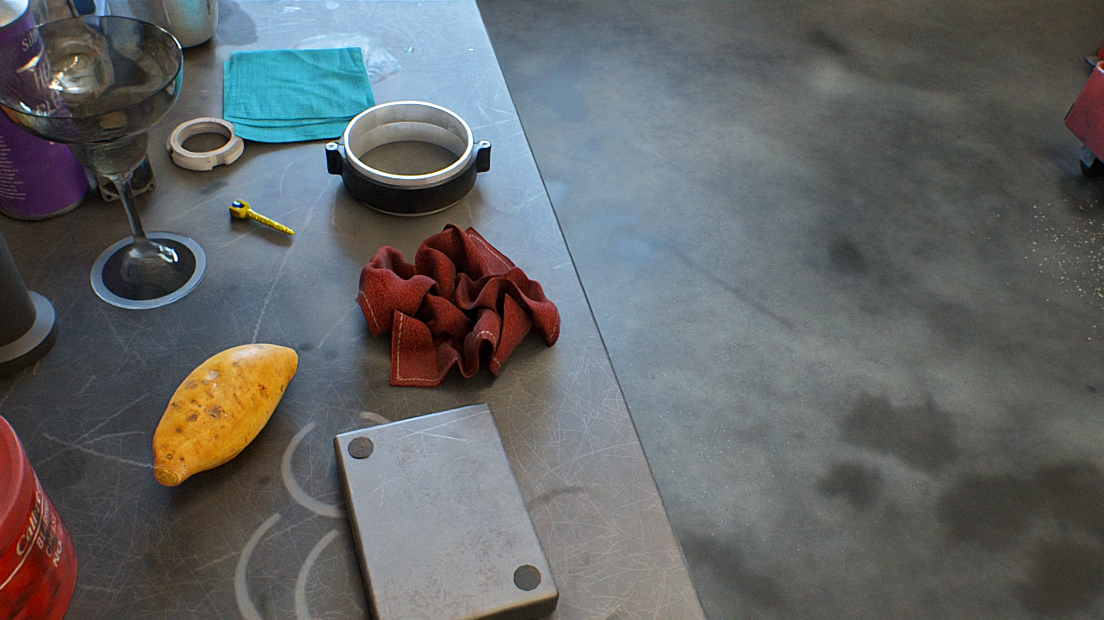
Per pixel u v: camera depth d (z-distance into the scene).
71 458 0.578
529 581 0.524
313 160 0.792
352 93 0.850
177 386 0.622
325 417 0.615
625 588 0.550
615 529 0.576
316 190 0.766
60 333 0.644
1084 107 2.311
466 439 0.586
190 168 0.769
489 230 0.751
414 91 0.872
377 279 0.639
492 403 0.634
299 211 0.747
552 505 0.584
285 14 0.943
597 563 0.559
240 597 0.527
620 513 0.584
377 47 0.917
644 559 0.564
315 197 0.760
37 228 0.710
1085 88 2.302
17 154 0.672
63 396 0.609
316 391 0.628
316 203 0.756
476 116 0.853
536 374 0.654
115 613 0.515
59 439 0.587
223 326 0.660
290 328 0.664
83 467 0.575
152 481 0.572
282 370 0.596
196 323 0.660
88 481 0.569
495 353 0.632
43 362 0.626
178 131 0.784
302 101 0.838
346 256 0.717
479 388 0.642
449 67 0.903
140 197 0.743
